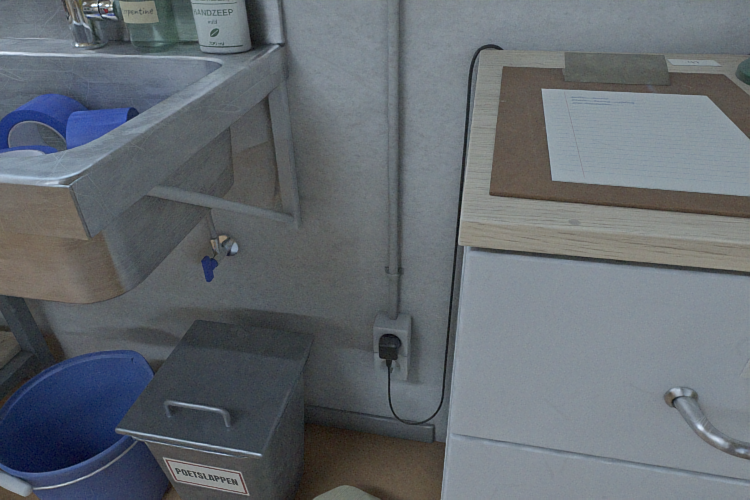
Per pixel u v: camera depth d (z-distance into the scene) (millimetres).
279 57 719
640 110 449
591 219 304
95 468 862
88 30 729
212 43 684
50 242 461
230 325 975
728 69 567
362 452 1138
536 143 394
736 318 311
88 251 474
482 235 311
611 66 533
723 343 323
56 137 790
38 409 1007
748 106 453
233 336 949
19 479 836
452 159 781
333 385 1126
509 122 434
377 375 1012
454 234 853
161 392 840
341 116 780
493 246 314
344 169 829
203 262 881
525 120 437
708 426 326
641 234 290
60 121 685
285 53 739
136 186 438
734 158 361
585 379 363
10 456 915
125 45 756
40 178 370
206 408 767
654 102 466
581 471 417
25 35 802
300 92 773
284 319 1045
